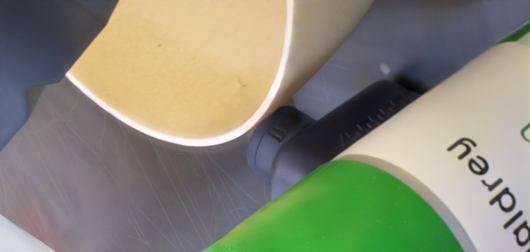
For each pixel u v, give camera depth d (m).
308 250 0.253
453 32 0.404
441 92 0.293
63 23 0.079
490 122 0.277
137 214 0.492
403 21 0.424
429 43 0.419
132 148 0.490
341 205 0.261
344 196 0.264
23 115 0.086
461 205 0.262
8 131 0.087
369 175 0.268
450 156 0.269
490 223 0.263
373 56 0.450
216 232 0.511
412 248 0.255
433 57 0.421
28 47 0.081
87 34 0.080
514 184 0.269
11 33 0.081
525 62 0.293
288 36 0.286
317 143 0.417
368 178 0.267
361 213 0.259
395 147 0.275
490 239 0.263
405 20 0.423
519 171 0.270
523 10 0.369
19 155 0.466
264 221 0.266
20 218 0.467
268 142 0.433
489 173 0.268
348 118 0.425
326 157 0.411
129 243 0.491
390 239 0.255
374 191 0.263
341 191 0.265
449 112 0.282
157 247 0.497
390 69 0.446
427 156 0.270
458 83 0.294
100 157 0.483
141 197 0.493
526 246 0.269
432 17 0.409
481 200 0.264
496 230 0.264
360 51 0.455
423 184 0.264
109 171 0.486
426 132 0.277
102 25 0.079
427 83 0.432
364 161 0.276
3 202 0.464
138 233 0.493
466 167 0.268
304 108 0.510
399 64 0.440
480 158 0.270
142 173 0.493
